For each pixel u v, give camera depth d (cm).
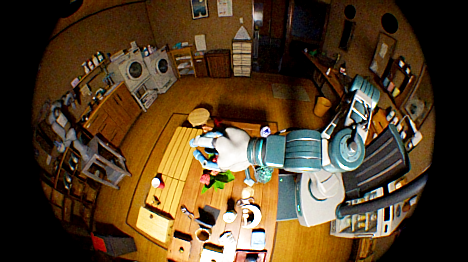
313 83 249.7
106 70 126.9
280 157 18.8
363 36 66.7
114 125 136.6
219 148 22.2
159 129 176.3
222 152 22.1
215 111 196.4
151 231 46.3
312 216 33.5
